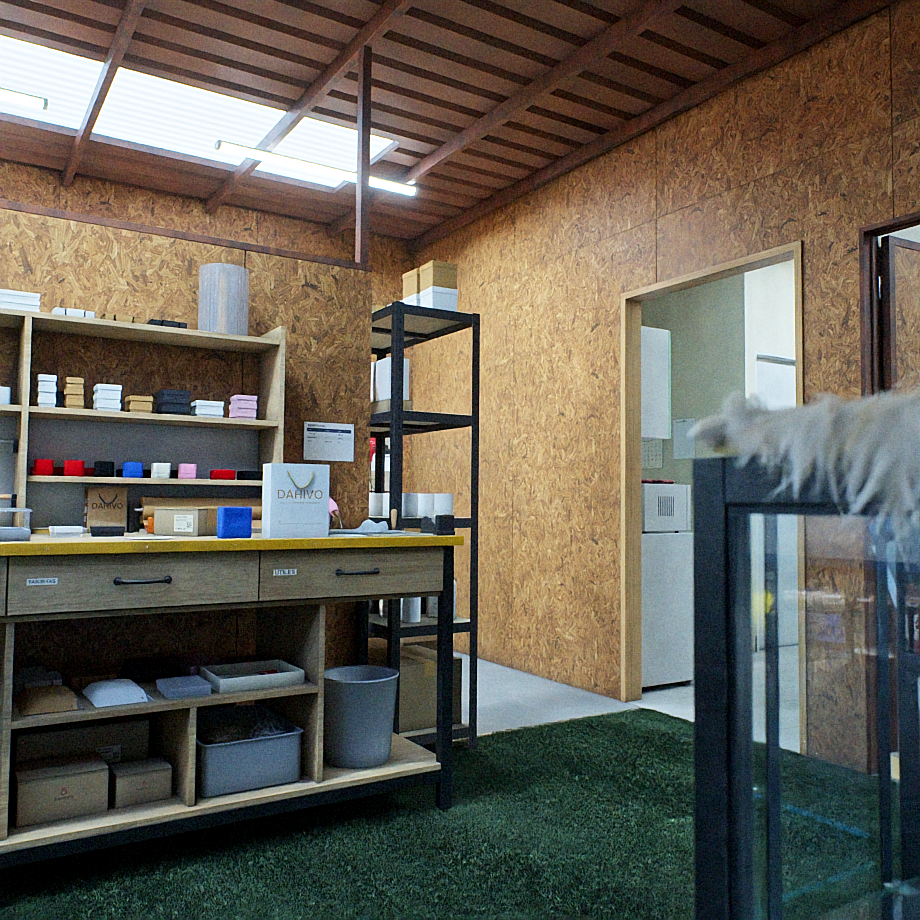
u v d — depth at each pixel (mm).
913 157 3060
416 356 6237
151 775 2339
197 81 3917
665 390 4563
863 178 3225
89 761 2313
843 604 3235
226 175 5047
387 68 3784
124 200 5214
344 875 2242
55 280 2776
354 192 5305
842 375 3272
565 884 2195
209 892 2131
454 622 3365
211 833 2501
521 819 2630
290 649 2726
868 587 3151
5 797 2068
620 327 4360
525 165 4906
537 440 4934
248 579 2385
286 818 2629
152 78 4012
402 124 4343
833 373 3306
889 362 3219
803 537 3385
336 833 2514
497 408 5301
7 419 2675
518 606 5038
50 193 4990
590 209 4597
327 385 3284
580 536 4574
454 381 5759
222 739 2508
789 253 3520
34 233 2748
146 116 4411
